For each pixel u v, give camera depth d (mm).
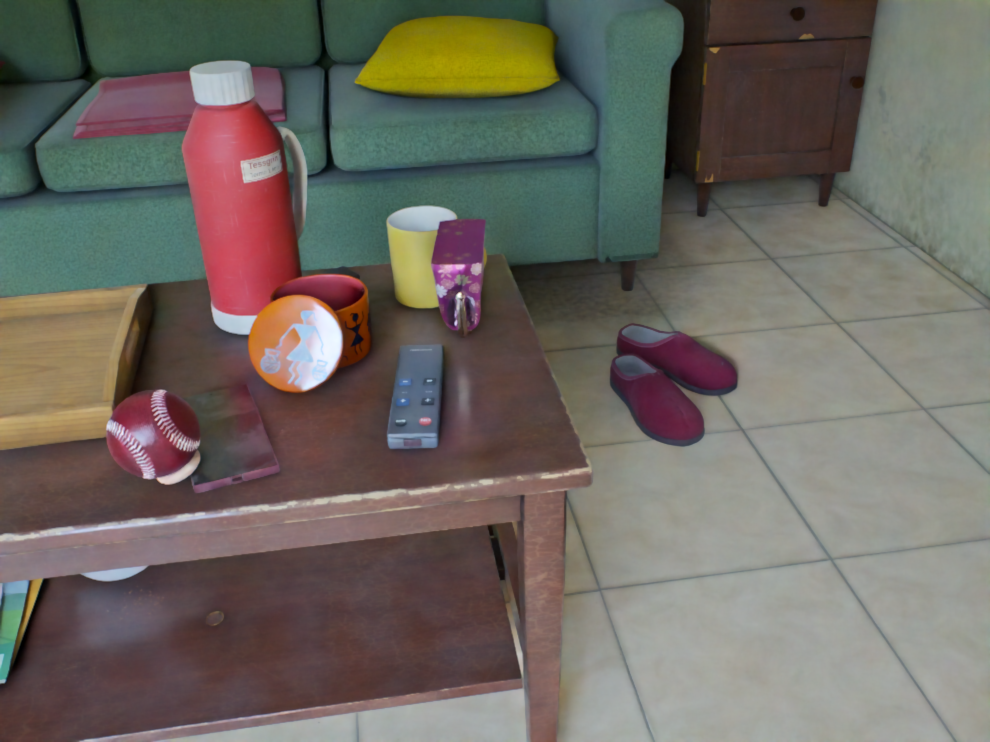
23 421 851
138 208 1795
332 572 1114
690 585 1289
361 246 1903
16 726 934
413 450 846
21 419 850
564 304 2033
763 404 1675
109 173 1740
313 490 800
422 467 824
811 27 2218
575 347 1869
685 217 2449
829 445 1563
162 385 955
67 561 815
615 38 1750
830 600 1259
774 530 1383
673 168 2774
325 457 840
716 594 1273
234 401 908
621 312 1995
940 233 2160
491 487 808
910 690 1128
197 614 1060
